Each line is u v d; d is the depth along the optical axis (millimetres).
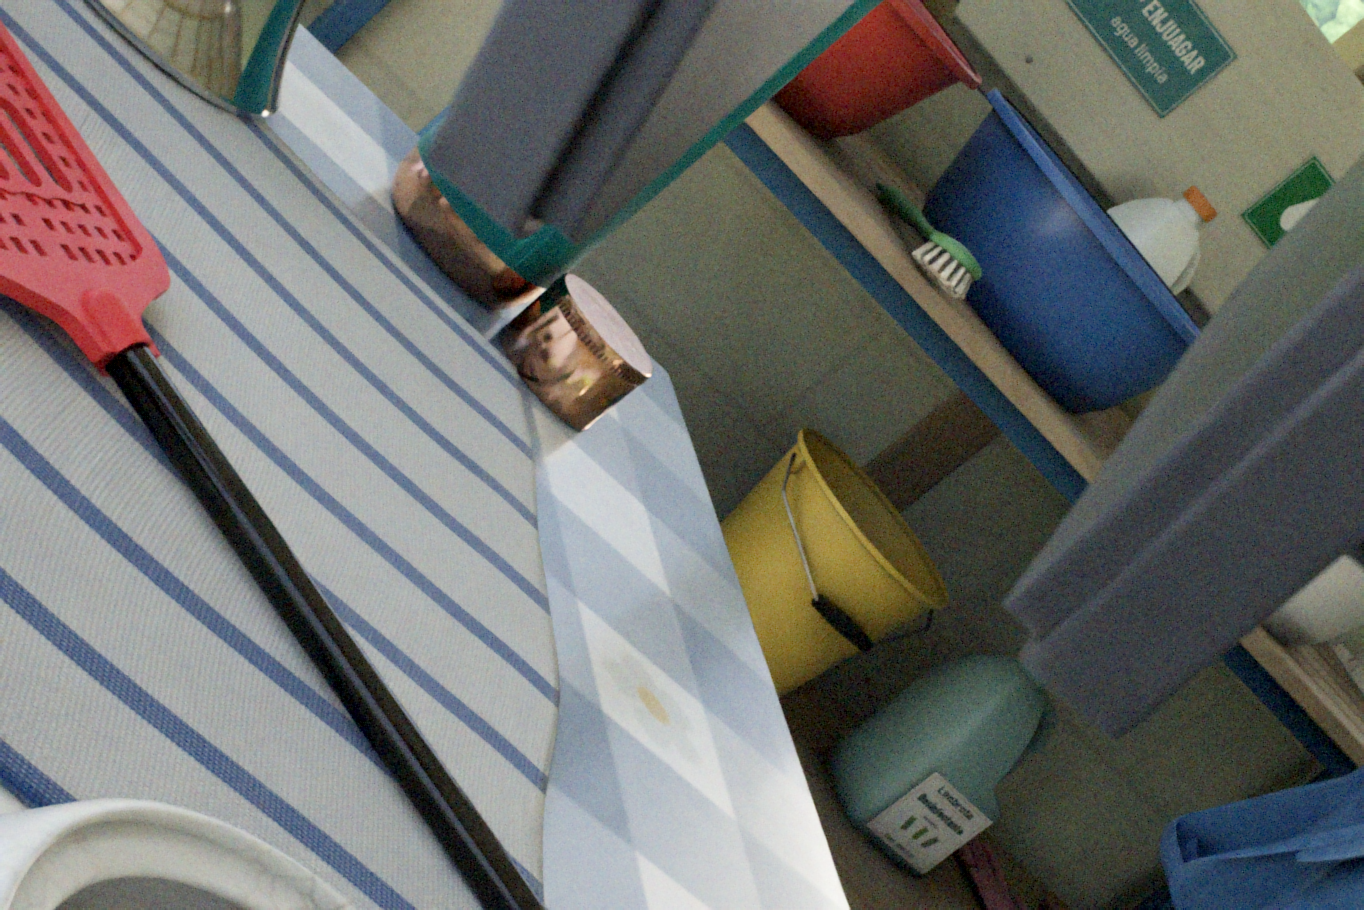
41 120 606
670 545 854
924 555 2746
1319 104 2767
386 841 513
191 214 679
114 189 612
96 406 542
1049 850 3351
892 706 2829
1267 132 2775
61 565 479
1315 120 2778
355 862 495
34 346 537
